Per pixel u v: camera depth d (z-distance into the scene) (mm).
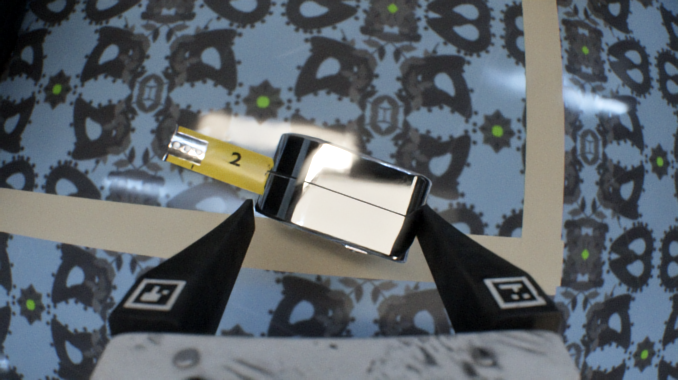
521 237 261
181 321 98
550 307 97
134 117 256
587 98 273
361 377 75
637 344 259
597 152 270
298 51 265
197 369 76
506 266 120
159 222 251
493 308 100
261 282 251
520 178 265
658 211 269
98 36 260
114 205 250
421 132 264
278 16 266
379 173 175
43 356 238
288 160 179
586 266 262
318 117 262
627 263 264
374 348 83
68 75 256
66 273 245
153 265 249
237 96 260
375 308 253
